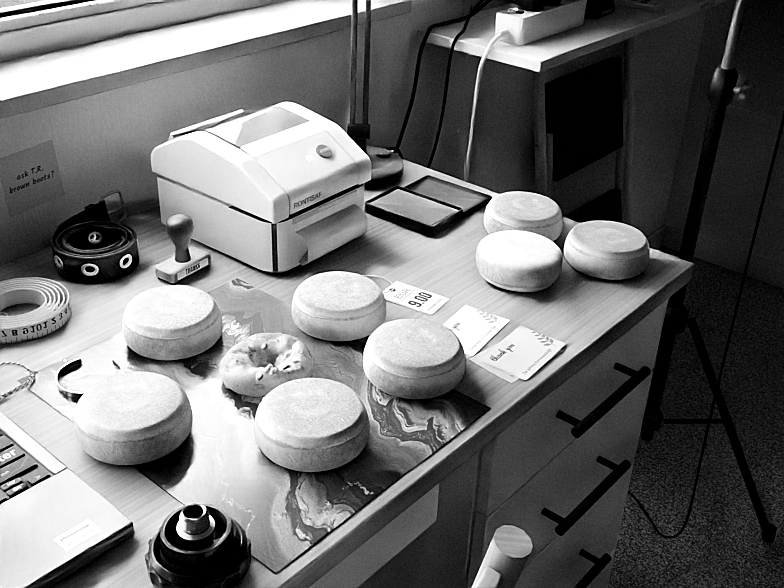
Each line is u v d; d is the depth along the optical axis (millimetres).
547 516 1108
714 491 1898
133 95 1210
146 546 725
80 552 696
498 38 1494
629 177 2284
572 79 2001
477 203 1278
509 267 1058
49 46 1207
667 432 2057
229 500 770
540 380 932
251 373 877
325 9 1441
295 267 1114
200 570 676
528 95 1955
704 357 1611
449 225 1218
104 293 1048
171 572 673
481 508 995
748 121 2490
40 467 777
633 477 1926
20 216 1147
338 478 797
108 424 788
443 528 1047
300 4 1463
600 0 1720
